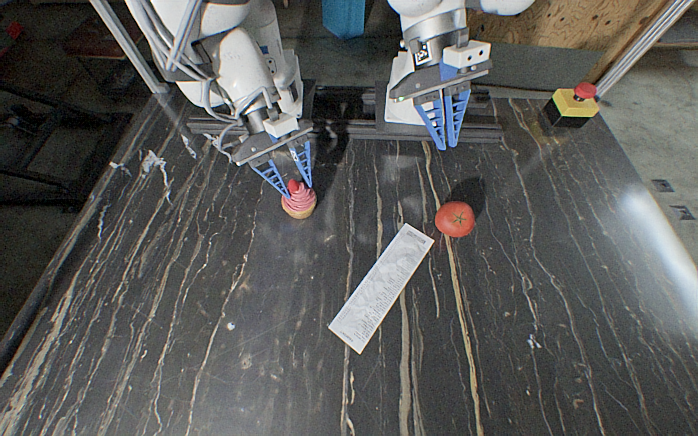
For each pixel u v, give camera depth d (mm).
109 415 363
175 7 267
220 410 365
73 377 385
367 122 598
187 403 369
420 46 335
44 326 419
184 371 388
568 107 585
